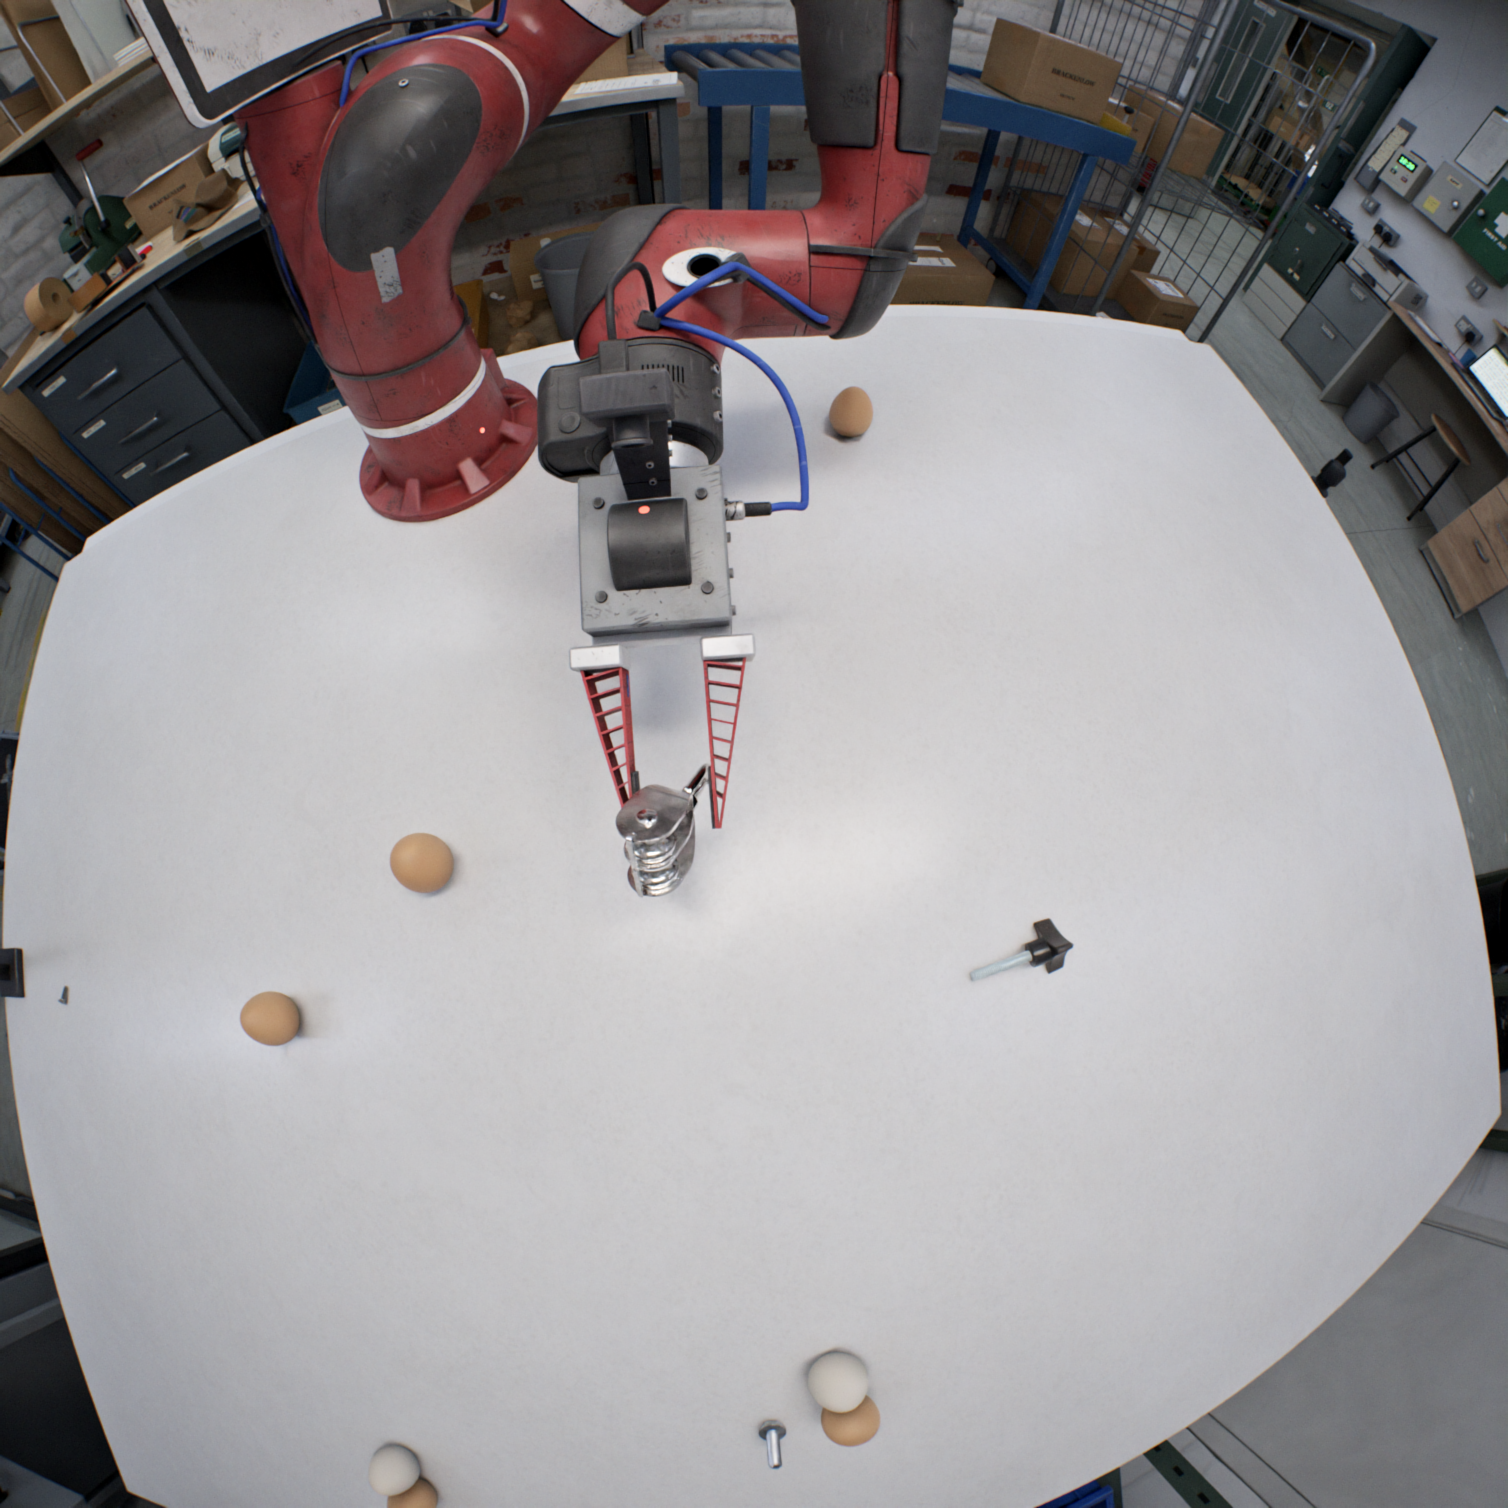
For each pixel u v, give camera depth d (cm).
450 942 37.8
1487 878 92.6
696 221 26.5
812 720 44.1
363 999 35.8
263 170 19.6
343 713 43.3
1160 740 44.3
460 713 43.6
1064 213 119.5
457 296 40.7
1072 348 62.7
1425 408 151.9
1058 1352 26.6
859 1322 28.9
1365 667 48.3
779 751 43.2
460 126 22.3
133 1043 31.6
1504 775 125.8
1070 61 79.6
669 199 102.2
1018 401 57.7
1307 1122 32.0
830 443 53.7
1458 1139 27.5
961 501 51.8
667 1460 23.2
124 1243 23.3
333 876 38.8
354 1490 17.2
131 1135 28.2
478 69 20.7
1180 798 42.6
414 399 40.4
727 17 93.2
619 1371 26.7
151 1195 26.4
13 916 33.3
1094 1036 36.3
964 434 55.1
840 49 17.4
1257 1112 33.0
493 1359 26.2
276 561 48.6
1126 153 96.6
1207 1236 29.3
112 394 80.6
